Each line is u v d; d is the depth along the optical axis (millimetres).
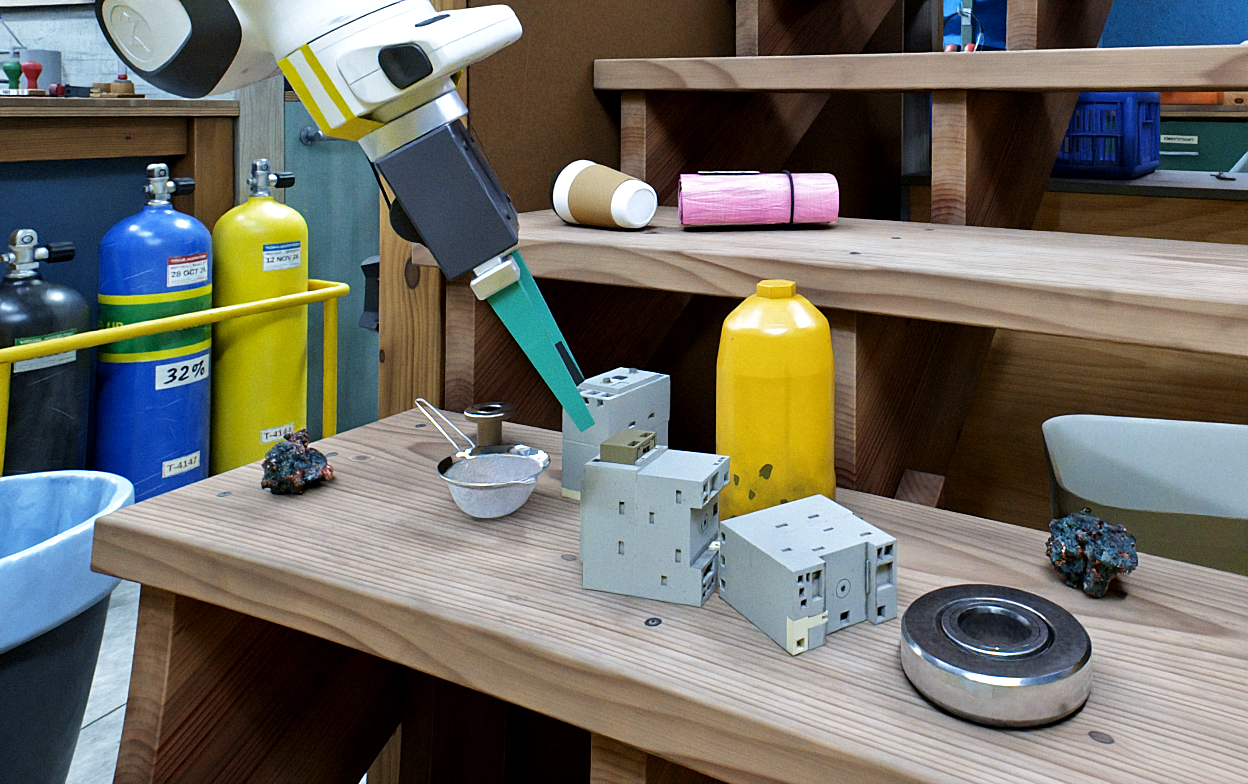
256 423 2233
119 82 2272
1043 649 523
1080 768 473
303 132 2546
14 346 1849
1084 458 1231
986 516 1882
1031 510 1843
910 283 755
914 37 2339
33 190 2157
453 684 926
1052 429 1210
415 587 640
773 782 502
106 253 2035
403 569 664
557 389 579
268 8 554
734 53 1539
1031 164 1258
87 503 1181
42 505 1193
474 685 595
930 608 560
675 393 1414
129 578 745
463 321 993
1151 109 2029
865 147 1984
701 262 844
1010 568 666
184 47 564
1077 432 1231
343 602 646
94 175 2248
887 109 2080
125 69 2284
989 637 560
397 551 690
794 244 881
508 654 582
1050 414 1823
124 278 2026
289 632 827
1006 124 1160
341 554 688
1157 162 2089
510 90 1122
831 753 487
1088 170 1896
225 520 748
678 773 587
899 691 528
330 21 548
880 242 898
